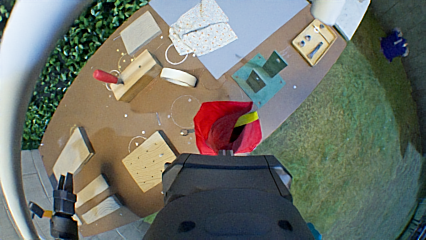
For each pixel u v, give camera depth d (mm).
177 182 88
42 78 452
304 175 1004
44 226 243
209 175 100
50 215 132
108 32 583
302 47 466
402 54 668
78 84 581
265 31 494
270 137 1116
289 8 498
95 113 537
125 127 507
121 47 569
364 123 940
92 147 511
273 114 450
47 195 445
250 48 491
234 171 106
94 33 558
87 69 584
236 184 87
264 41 492
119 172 482
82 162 473
